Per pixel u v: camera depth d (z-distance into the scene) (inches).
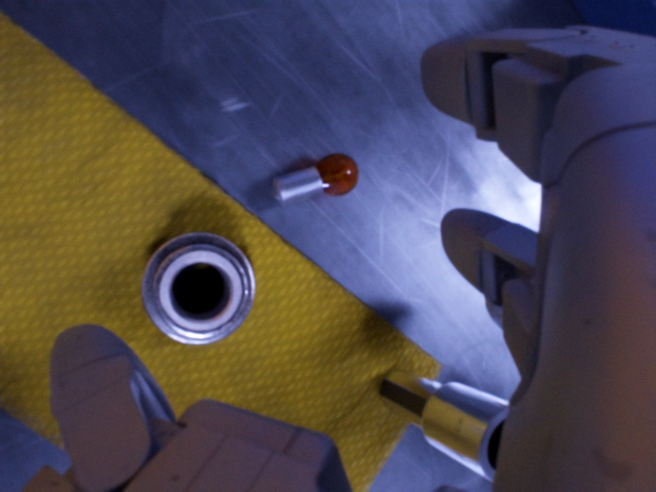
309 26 9.42
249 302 8.21
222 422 2.25
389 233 9.96
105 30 7.97
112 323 7.87
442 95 4.70
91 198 7.79
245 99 8.91
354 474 9.45
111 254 7.90
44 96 7.52
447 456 10.40
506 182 11.17
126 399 2.39
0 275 7.20
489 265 5.22
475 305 10.74
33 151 7.44
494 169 11.05
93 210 7.80
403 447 9.98
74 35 7.76
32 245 7.41
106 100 7.93
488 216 5.60
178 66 8.45
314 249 9.35
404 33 10.24
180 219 8.36
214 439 2.05
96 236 7.81
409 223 10.14
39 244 7.46
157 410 2.90
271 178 9.07
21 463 7.25
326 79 9.53
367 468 9.56
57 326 7.53
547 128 2.86
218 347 8.53
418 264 10.20
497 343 10.96
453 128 10.64
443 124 10.54
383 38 10.04
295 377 9.05
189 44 8.53
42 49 7.51
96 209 7.82
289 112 9.23
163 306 7.10
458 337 10.55
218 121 8.72
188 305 8.36
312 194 8.78
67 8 7.71
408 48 10.27
